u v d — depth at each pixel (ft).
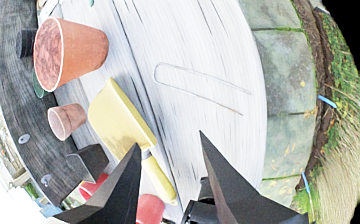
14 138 0.860
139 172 0.340
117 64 0.748
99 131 0.823
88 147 1.142
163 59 0.615
